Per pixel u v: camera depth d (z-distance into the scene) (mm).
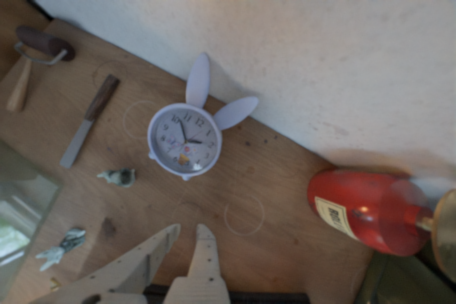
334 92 99
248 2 73
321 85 100
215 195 199
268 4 69
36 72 205
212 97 220
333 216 157
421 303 133
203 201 197
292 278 190
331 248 200
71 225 179
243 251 191
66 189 185
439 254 73
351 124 120
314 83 102
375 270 187
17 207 175
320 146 192
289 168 212
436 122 74
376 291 174
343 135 141
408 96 72
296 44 82
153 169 198
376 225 112
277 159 213
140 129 205
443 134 78
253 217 199
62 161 181
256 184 206
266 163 211
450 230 76
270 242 195
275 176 209
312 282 191
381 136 112
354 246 202
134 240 183
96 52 217
